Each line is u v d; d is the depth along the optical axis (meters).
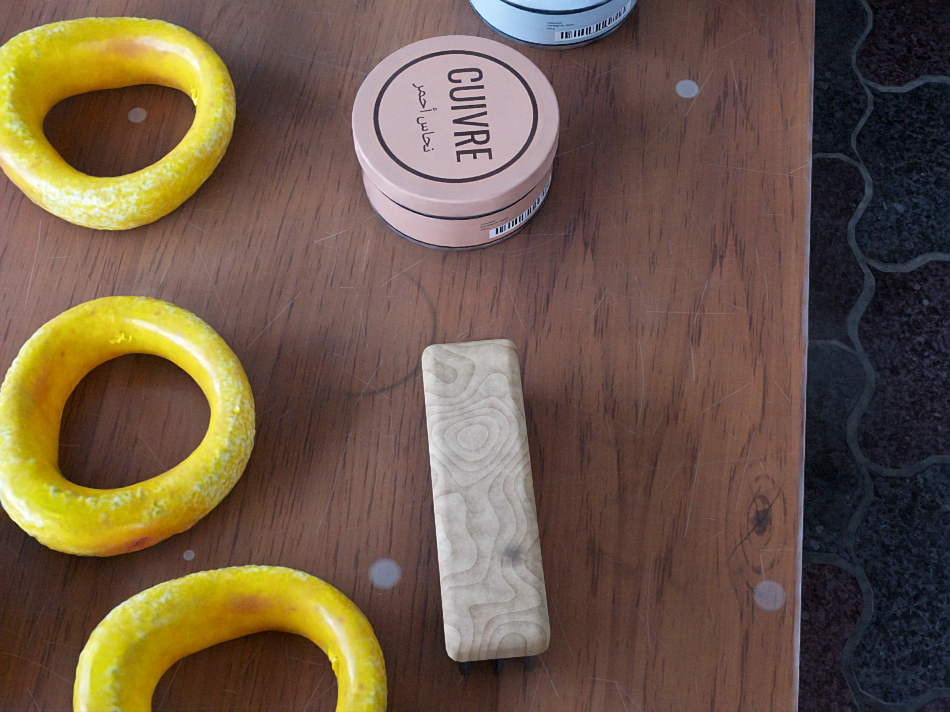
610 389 0.632
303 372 0.637
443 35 0.718
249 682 0.576
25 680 0.577
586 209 0.673
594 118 0.696
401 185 0.632
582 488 0.612
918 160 1.659
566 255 0.662
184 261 0.662
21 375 0.602
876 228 1.619
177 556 0.600
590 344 0.642
